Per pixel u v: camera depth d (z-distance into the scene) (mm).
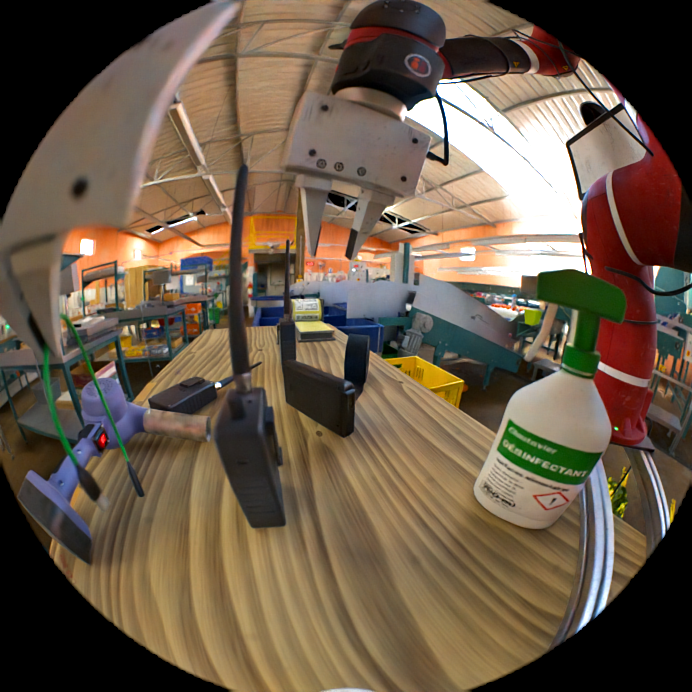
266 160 6624
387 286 1549
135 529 90
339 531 153
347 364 419
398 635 53
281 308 2276
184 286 6714
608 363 188
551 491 107
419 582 98
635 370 136
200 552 102
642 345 125
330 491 200
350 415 274
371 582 103
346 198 10589
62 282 517
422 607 75
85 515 59
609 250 144
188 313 3532
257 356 599
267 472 129
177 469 187
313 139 128
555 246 5827
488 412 1802
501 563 95
